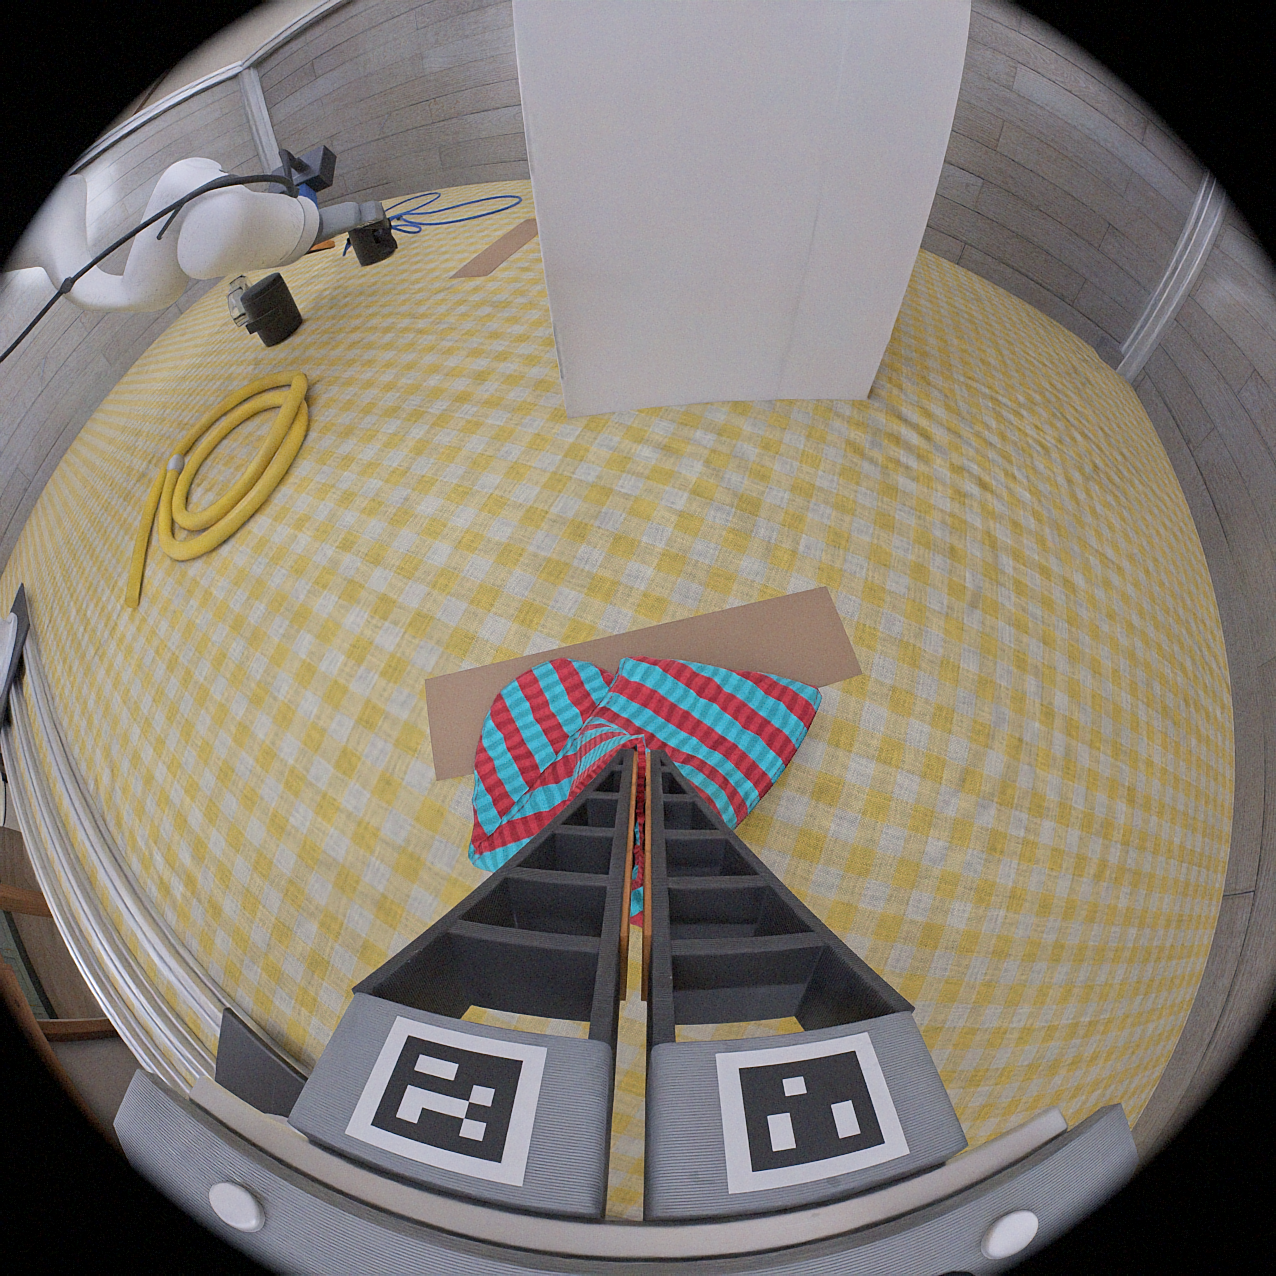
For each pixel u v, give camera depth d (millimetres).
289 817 179
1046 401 314
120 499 283
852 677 207
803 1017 56
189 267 148
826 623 217
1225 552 214
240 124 280
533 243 404
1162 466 305
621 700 187
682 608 221
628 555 233
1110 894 149
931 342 332
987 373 320
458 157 528
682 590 225
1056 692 201
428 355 311
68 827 149
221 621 221
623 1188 108
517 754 190
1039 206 281
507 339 314
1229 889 110
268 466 272
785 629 216
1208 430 223
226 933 149
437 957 52
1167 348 272
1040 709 198
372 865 173
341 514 248
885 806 183
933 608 221
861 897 168
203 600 227
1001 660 209
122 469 306
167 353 439
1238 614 190
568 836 85
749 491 249
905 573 230
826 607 221
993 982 142
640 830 117
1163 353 285
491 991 57
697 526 239
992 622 218
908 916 163
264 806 180
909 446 269
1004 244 376
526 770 188
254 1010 132
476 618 220
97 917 117
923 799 184
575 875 71
